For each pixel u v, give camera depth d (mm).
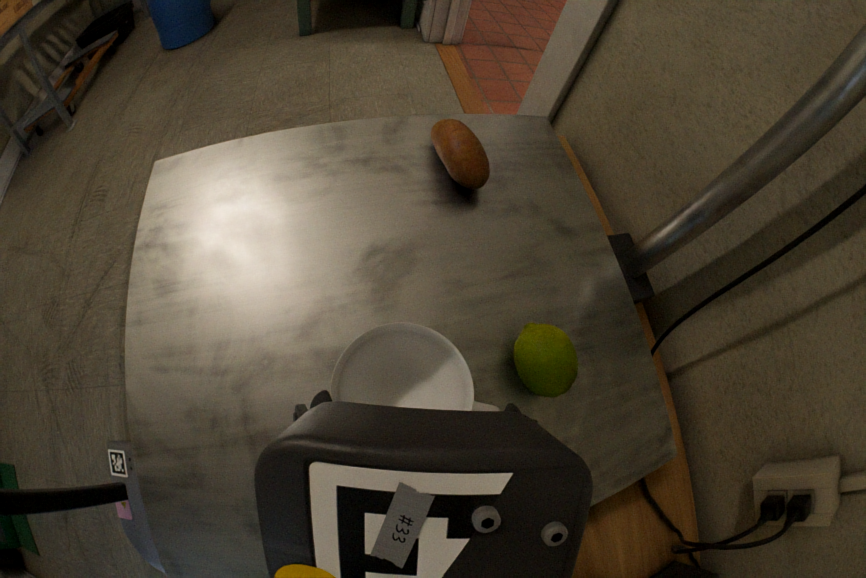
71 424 483
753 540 252
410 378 288
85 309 621
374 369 280
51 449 413
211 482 218
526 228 380
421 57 1272
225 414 246
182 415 234
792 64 174
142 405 224
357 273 322
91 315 623
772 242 265
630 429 313
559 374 267
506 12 1655
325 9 1365
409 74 1206
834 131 157
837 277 188
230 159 343
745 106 254
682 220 314
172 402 235
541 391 275
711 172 330
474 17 1539
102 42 889
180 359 252
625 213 502
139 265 272
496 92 1255
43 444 402
